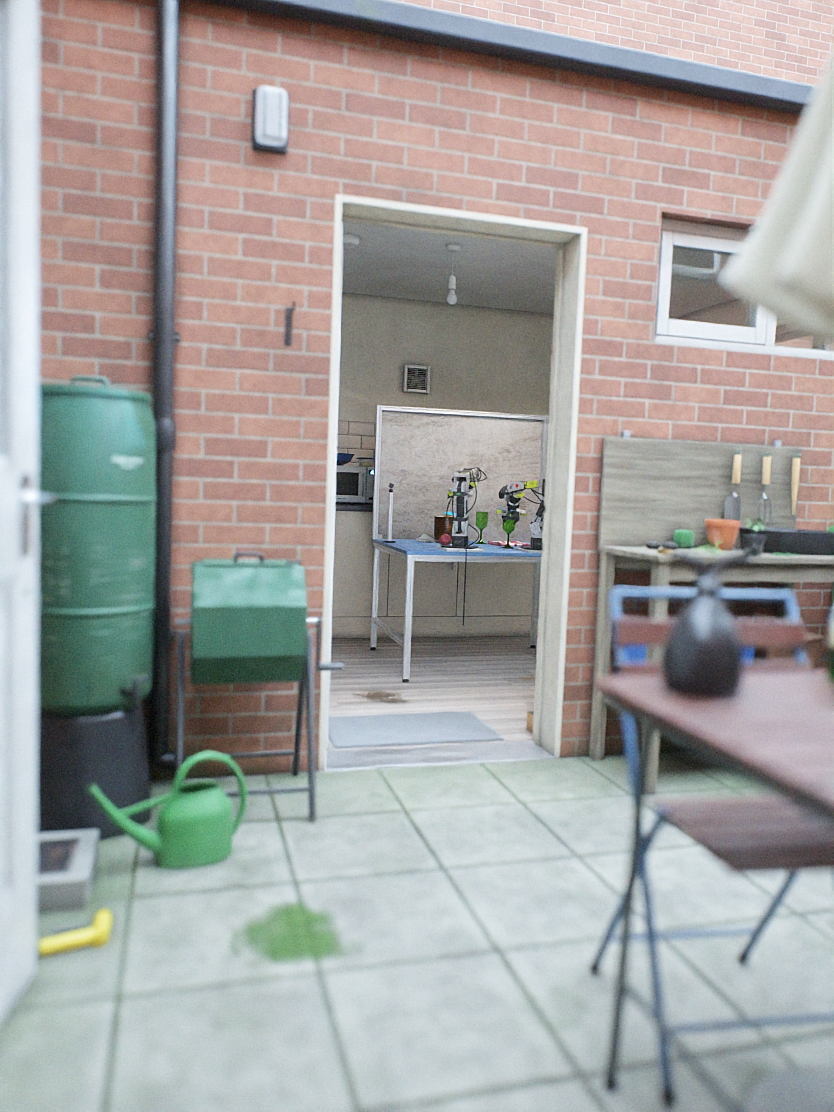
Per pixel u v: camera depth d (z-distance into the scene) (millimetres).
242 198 2825
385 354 6233
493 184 3058
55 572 2324
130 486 2394
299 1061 1530
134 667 2456
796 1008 1748
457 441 5419
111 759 2434
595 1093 1480
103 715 2428
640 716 1401
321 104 2869
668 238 3340
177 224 2777
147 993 1716
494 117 3037
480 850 2451
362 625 5756
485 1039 1611
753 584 3513
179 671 2594
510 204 3082
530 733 3660
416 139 2967
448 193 3015
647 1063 1564
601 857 2437
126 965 1809
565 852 2459
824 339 1312
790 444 3502
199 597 2499
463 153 3018
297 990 1743
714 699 1384
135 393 2402
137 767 2517
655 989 1503
